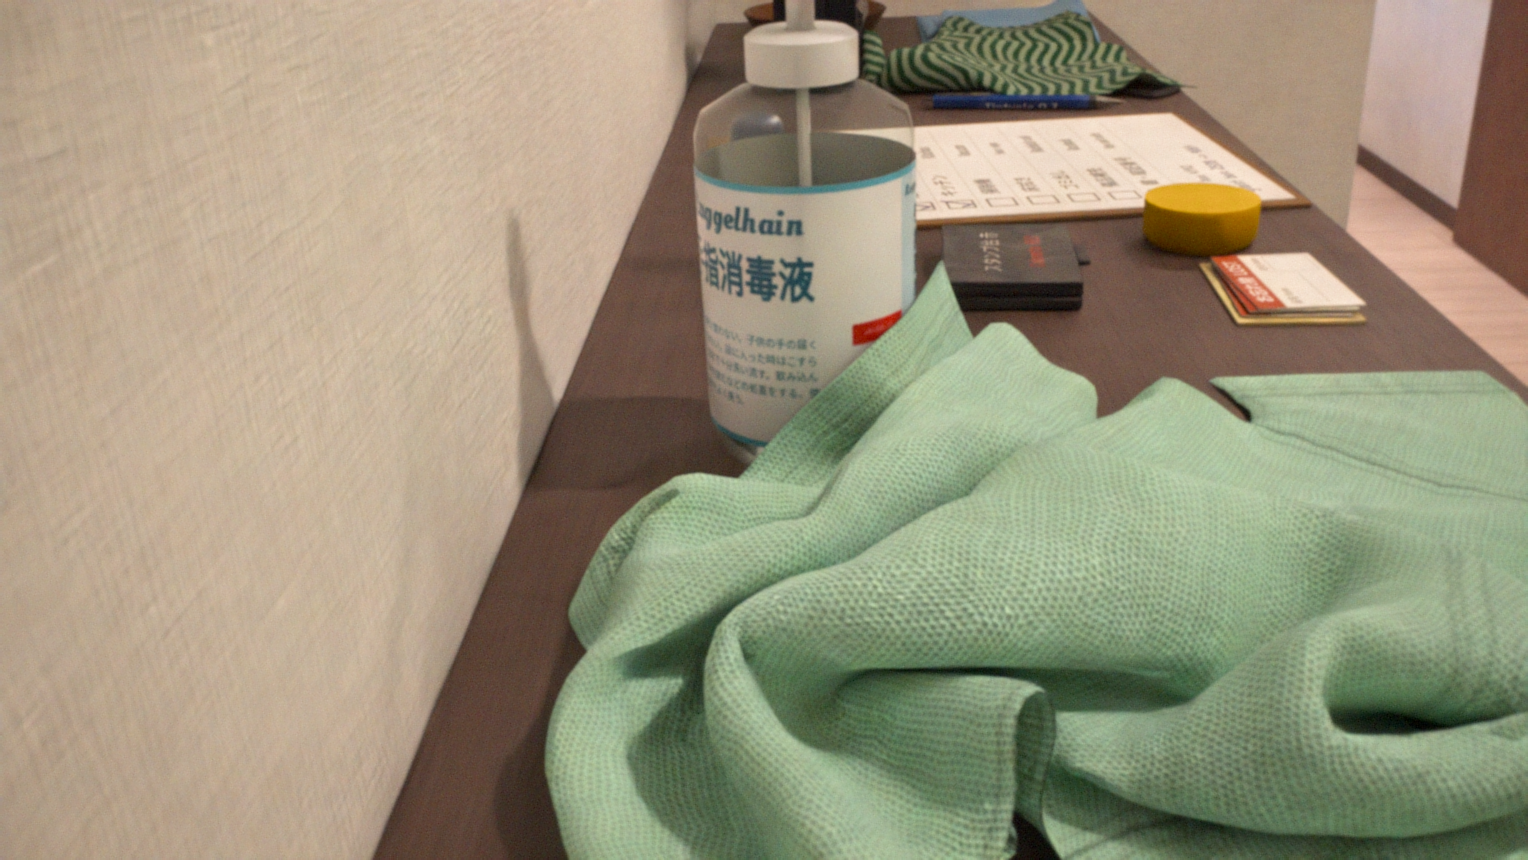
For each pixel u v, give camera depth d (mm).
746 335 457
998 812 299
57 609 196
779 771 294
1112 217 738
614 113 724
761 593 322
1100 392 535
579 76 623
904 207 451
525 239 504
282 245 279
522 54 507
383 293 342
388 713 337
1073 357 567
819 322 448
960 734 308
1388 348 563
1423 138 3762
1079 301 613
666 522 386
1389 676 307
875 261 447
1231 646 341
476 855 316
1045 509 332
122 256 216
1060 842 307
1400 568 342
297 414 285
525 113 509
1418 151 3796
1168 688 343
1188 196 691
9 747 183
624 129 759
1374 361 551
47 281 195
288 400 280
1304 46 1425
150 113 226
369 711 324
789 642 314
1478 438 475
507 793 335
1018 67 1059
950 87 1026
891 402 455
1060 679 347
